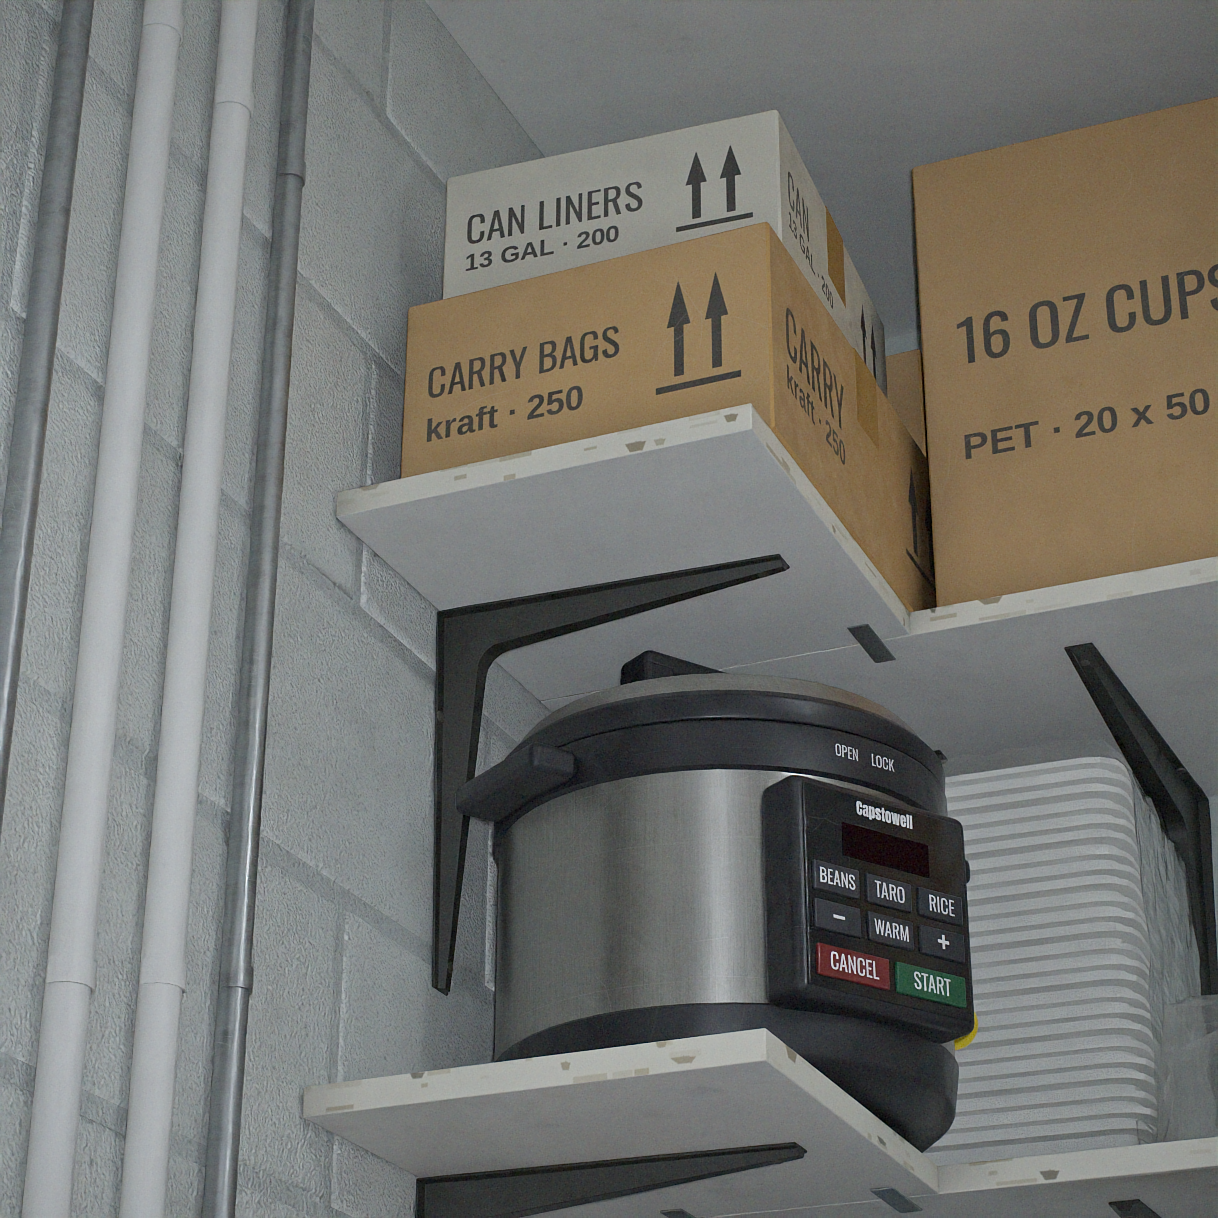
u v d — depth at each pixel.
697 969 1.660
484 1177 1.728
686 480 1.751
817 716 1.744
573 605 1.893
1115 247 2.046
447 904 1.836
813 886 1.656
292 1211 1.591
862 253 2.422
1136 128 2.083
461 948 1.866
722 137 1.891
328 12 1.936
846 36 2.148
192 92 1.726
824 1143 1.663
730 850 1.694
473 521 1.802
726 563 1.852
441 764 1.879
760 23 2.134
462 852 1.856
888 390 2.201
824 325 1.881
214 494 1.603
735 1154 1.674
